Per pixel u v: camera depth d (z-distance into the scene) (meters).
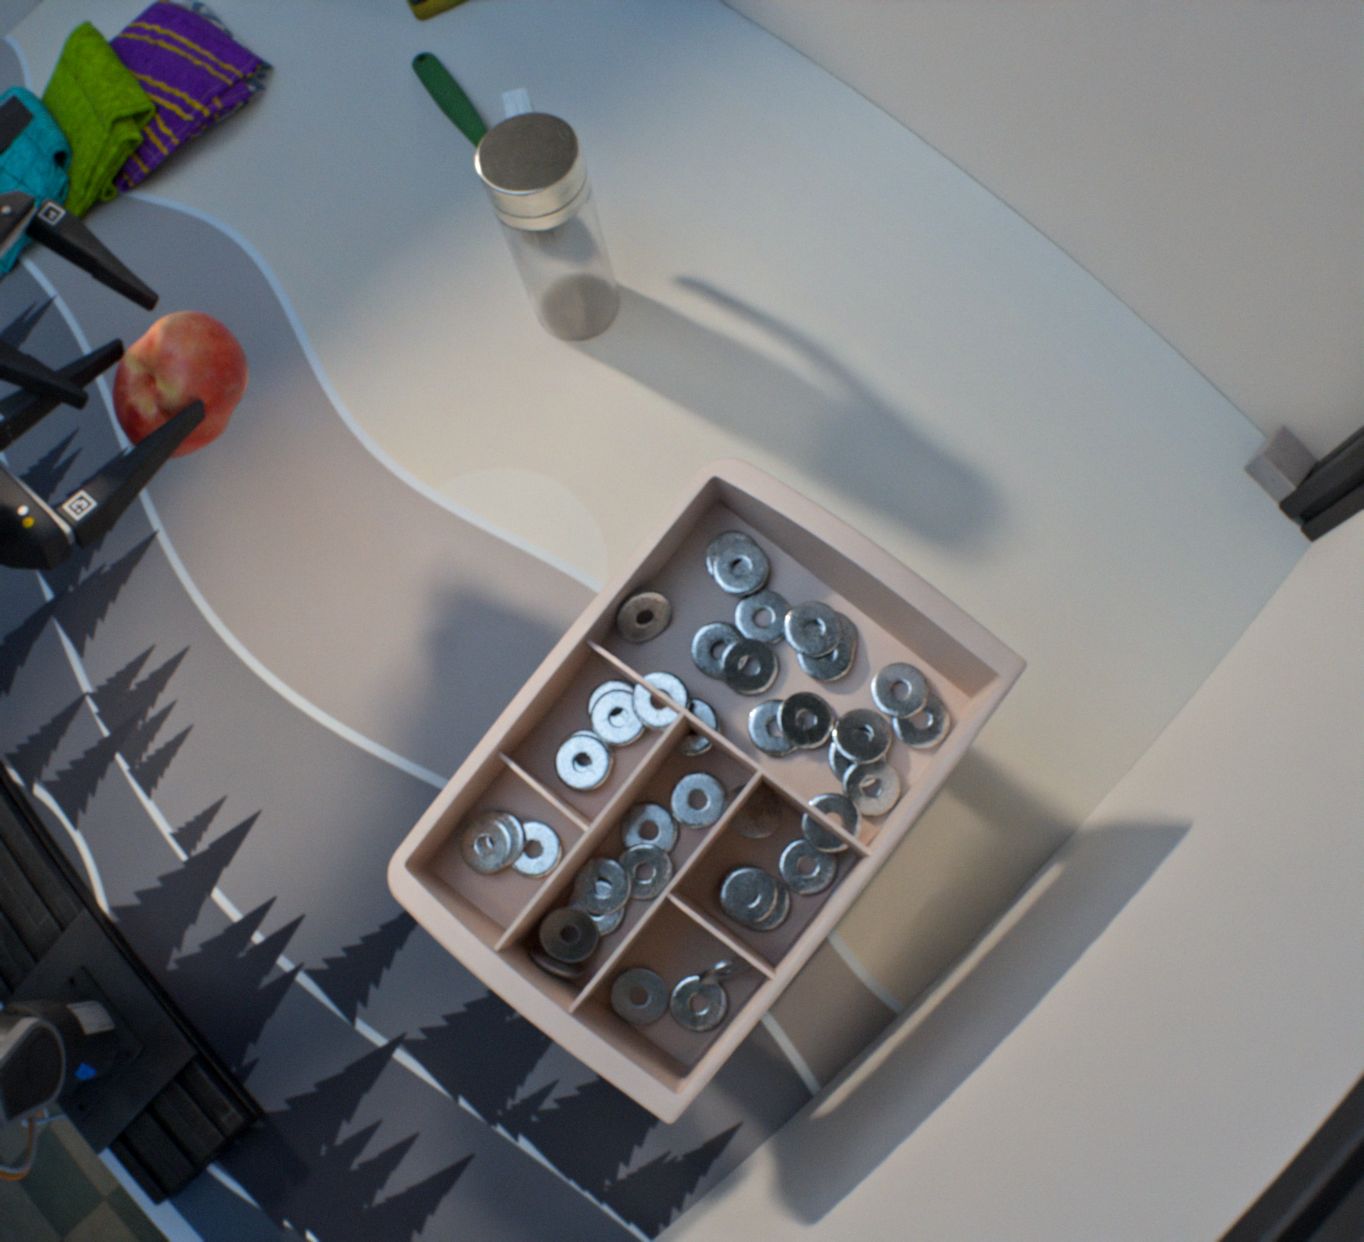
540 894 0.498
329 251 0.880
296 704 0.817
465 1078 0.763
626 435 0.831
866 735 0.552
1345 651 0.500
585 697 0.569
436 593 0.822
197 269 0.890
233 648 0.829
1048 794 0.765
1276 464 0.753
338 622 0.825
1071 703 0.774
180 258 0.894
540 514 0.826
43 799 0.822
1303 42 0.460
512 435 0.838
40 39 0.977
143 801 0.815
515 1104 0.758
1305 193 0.559
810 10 0.812
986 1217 0.344
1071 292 0.824
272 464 0.851
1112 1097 0.344
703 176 0.864
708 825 0.551
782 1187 0.596
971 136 0.800
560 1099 0.756
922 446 0.813
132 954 0.788
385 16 0.923
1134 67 0.595
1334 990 0.266
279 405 0.859
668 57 0.888
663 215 0.860
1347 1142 0.145
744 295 0.843
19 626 0.849
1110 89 0.631
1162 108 0.606
